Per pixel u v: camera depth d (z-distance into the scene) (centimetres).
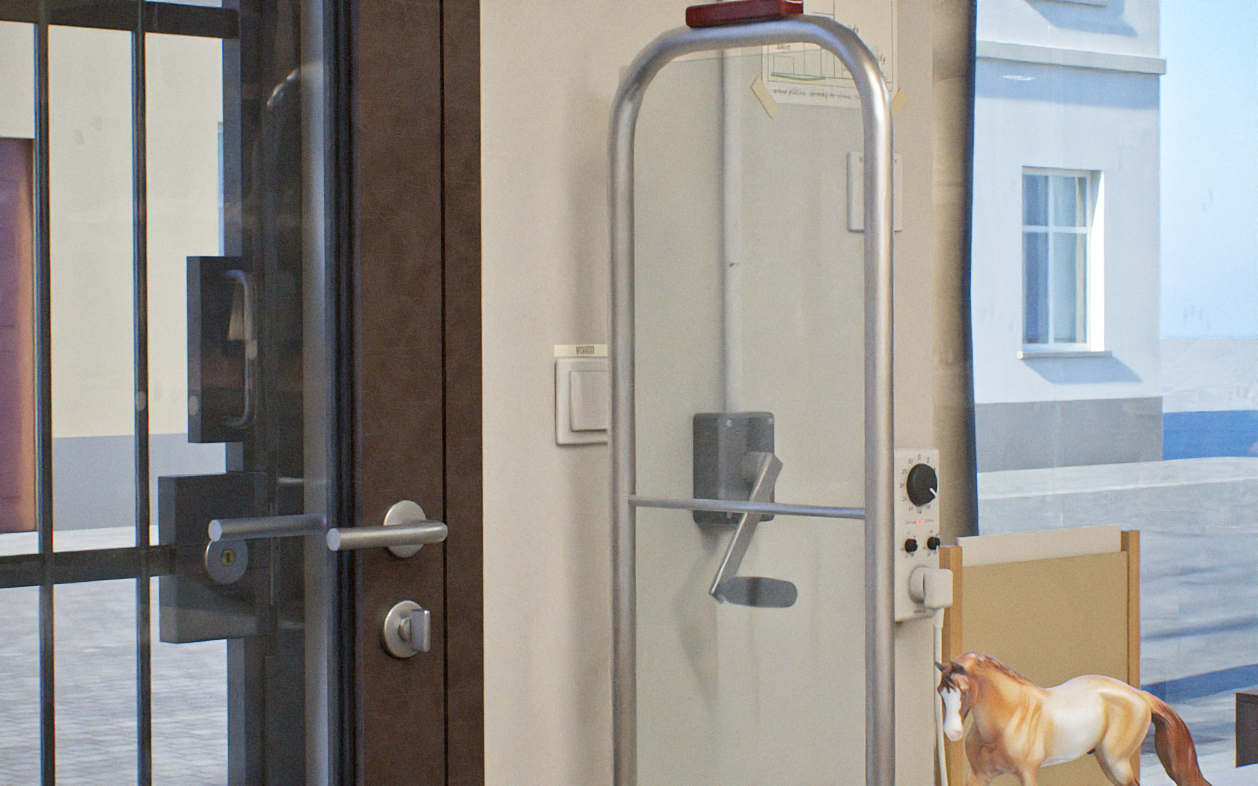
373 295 265.2
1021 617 334.9
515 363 277.3
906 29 316.9
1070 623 341.3
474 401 273.7
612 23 285.7
